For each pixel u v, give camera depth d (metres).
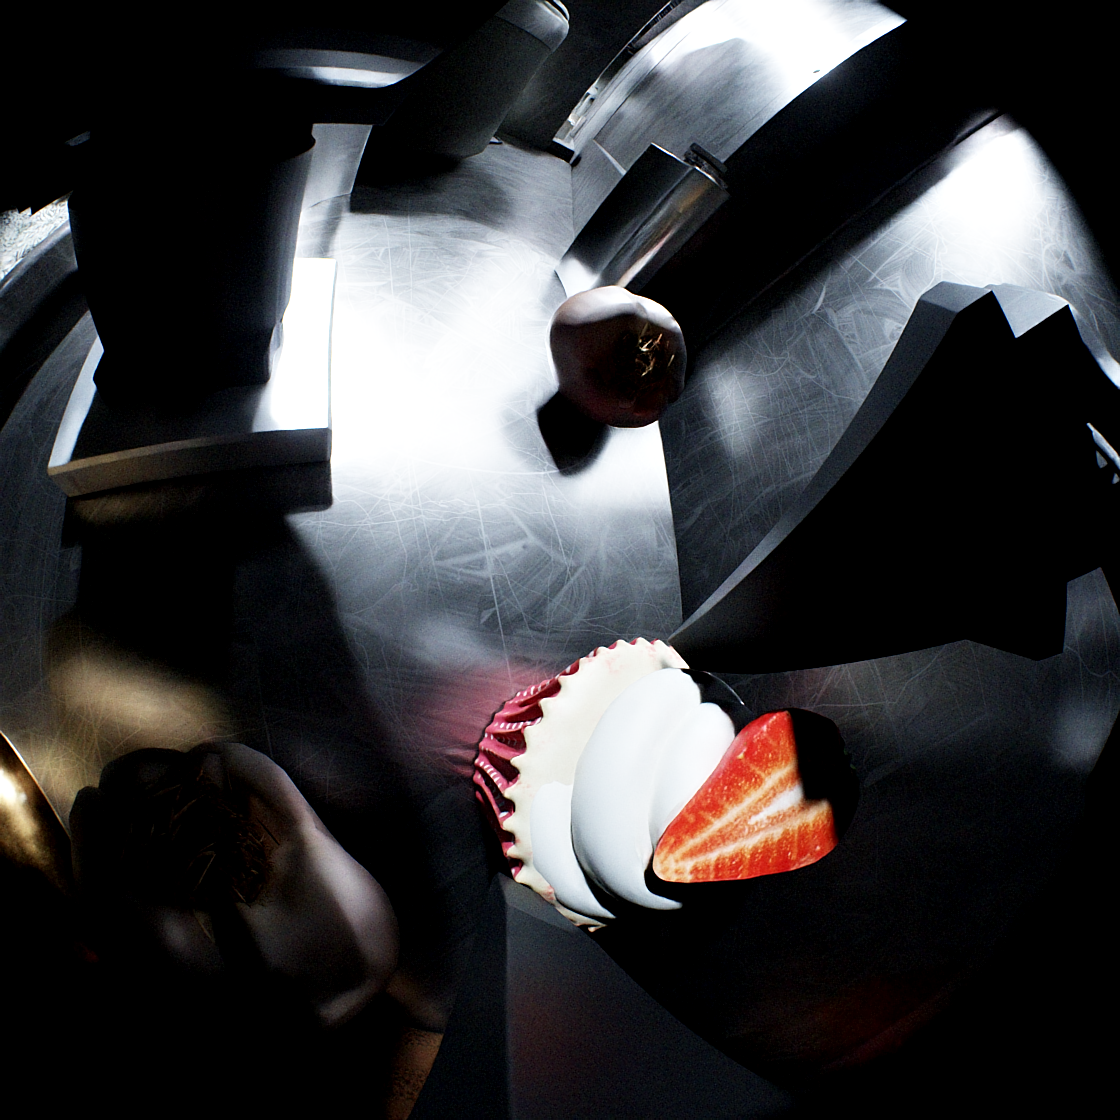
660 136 0.250
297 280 0.090
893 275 0.094
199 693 0.058
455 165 0.305
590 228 0.172
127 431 0.051
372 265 0.131
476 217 0.254
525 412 0.140
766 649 0.057
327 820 0.062
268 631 0.072
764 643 0.057
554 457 0.139
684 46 0.262
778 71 0.080
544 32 0.115
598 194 0.305
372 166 0.223
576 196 0.413
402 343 0.123
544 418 0.144
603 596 0.126
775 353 0.165
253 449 0.074
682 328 0.246
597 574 0.128
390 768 0.075
